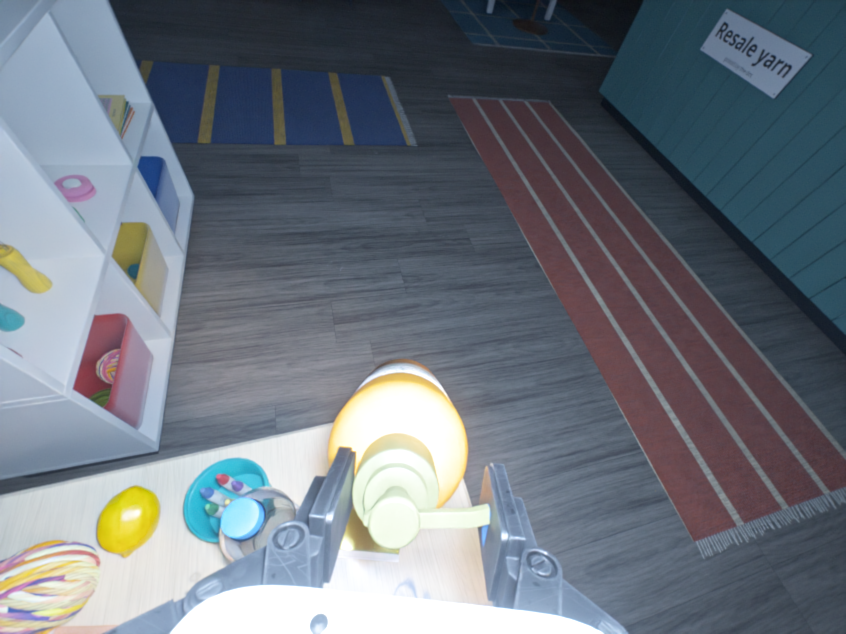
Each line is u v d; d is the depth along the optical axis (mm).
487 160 1943
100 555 394
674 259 1707
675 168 2133
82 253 743
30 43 704
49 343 641
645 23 2160
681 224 1894
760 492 1111
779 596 959
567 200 1847
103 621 366
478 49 2856
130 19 2231
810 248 1557
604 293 1502
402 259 1440
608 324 1408
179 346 1092
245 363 1094
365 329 1228
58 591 327
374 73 2333
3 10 620
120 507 376
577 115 2451
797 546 1041
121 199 858
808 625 931
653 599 910
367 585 416
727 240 1877
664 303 1525
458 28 3058
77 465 836
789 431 1256
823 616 948
